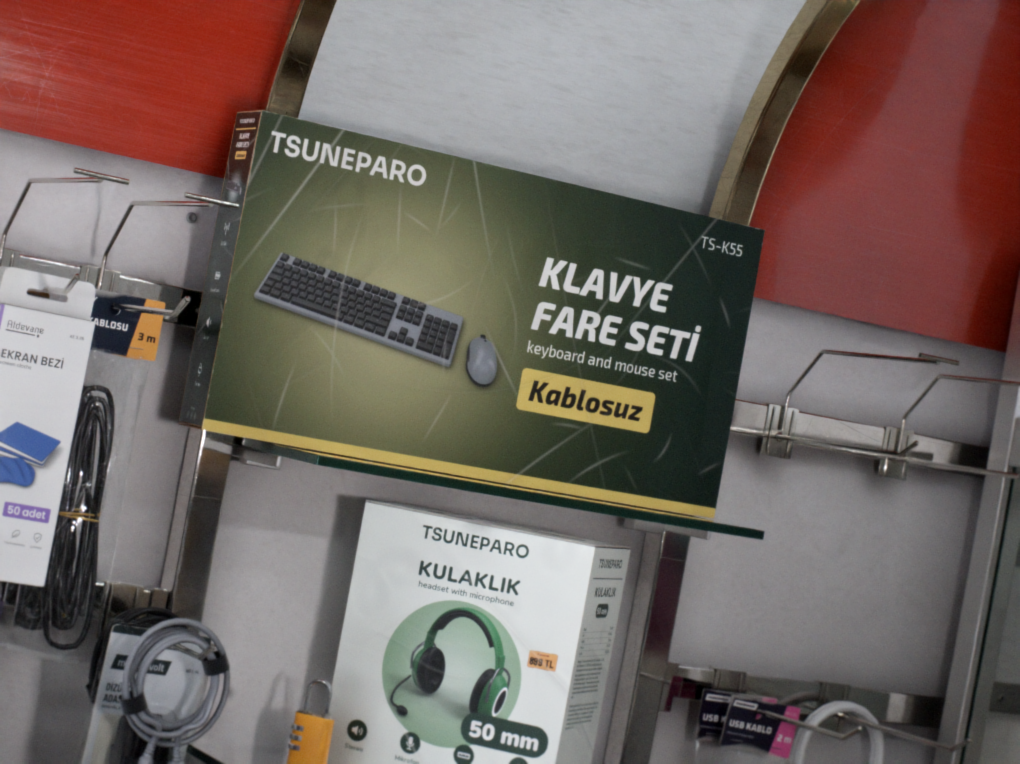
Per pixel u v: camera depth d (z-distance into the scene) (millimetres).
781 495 2222
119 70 1923
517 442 1995
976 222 2275
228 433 1885
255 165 1896
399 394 1949
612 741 2132
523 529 1947
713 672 2165
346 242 1930
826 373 2244
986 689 2232
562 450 2013
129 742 1800
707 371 2075
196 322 1953
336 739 1943
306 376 1914
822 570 2242
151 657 1779
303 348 1913
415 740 1920
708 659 2188
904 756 2285
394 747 1925
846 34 2125
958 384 2311
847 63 2147
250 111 1920
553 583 1901
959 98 2203
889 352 2276
